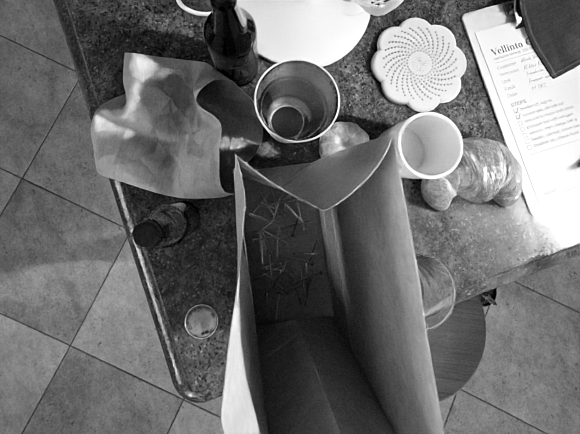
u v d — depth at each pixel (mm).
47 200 1375
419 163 523
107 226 1376
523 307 1417
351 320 377
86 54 523
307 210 513
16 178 1379
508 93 541
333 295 479
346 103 533
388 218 219
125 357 1330
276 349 405
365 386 320
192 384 483
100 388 1315
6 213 1364
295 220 510
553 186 529
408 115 536
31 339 1322
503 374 1387
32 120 1404
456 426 1359
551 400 1386
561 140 537
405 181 525
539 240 525
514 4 541
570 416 1383
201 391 488
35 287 1341
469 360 761
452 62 538
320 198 227
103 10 531
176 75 499
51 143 1398
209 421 1321
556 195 528
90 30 527
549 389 1389
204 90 518
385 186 216
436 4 556
